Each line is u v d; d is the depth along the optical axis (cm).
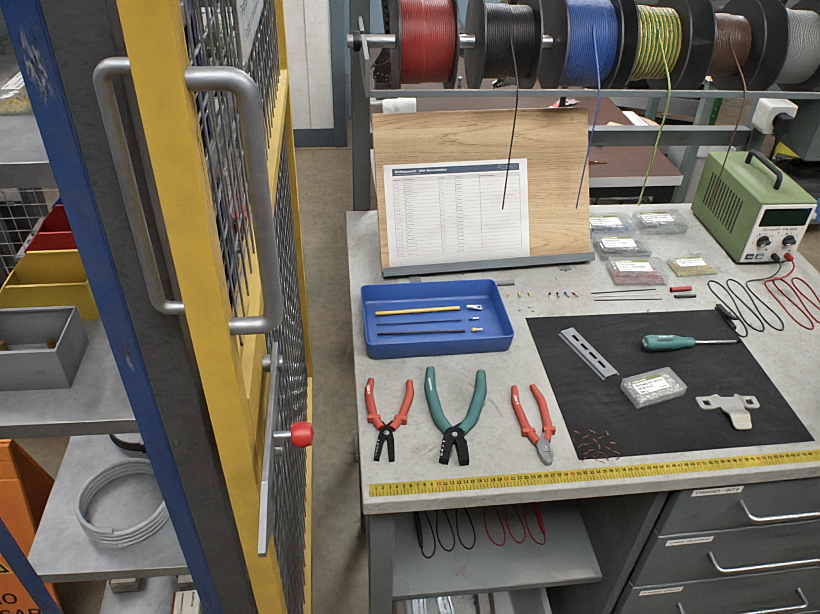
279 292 60.3
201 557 114.9
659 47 118.1
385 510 92.3
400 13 109.5
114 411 93.0
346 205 328.5
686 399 108.0
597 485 94.3
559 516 137.1
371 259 137.3
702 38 119.5
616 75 123.8
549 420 102.0
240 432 69.7
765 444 100.8
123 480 131.0
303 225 312.5
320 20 337.7
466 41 119.1
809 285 134.8
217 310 59.2
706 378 112.1
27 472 143.7
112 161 57.0
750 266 140.2
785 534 112.3
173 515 106.3
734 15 123.2
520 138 132.4
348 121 410.8
